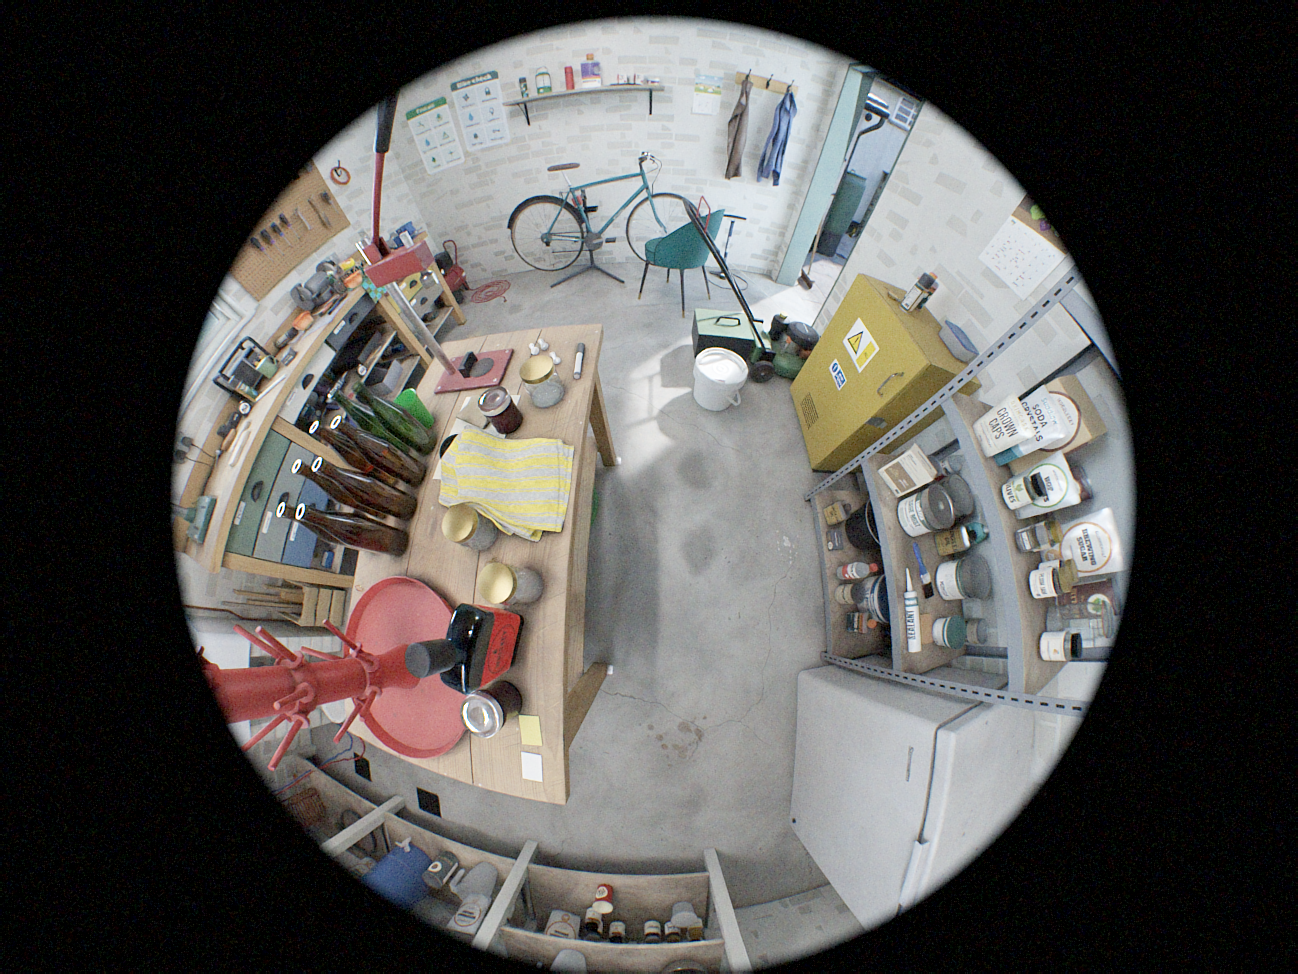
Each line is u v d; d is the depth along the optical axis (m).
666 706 1.043
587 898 0.516
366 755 0.767
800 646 1.139
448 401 0.624
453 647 0.267
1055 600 0.303
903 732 0.441
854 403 1.018
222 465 0.434
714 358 1.446
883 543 0.820
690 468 1.456
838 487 1.446
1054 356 0.313
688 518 1.358
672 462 1.465
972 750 0.275
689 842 0.767
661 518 1.354
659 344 1.805
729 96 0.819
